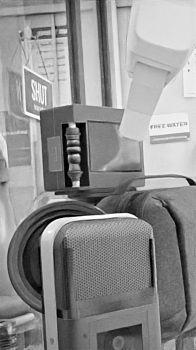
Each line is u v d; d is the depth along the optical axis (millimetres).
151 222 526
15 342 505
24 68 1478
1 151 806
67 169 755
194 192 602
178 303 530
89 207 422
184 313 535
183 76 3244
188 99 3247
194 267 549
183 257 538
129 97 401
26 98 1483
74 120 737
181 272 535
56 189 760
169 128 3251
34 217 419
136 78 394
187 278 538
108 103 3086
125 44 3264
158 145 3259
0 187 828
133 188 601
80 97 2052
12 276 406
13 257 410
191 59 3242
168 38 347
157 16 346
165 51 349
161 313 524
